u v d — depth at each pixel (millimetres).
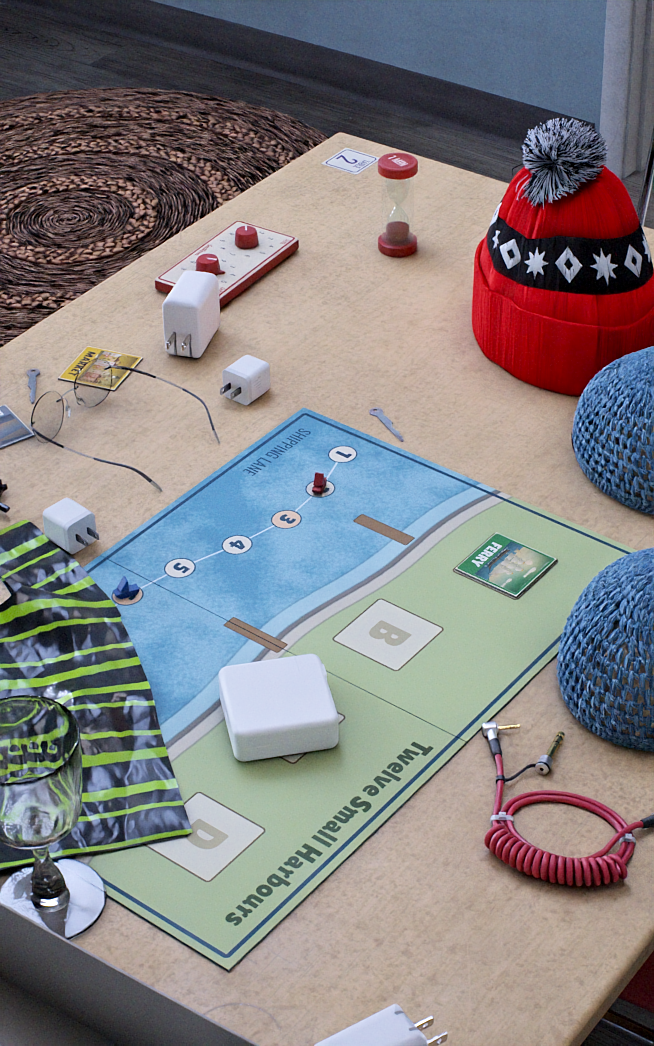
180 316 1885
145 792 1436
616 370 1726
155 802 1426
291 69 4181
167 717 1505
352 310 1980
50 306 3443
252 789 1442
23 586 1592
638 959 1316
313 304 1991
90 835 1401
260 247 2056
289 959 1314
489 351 1895
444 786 1443
